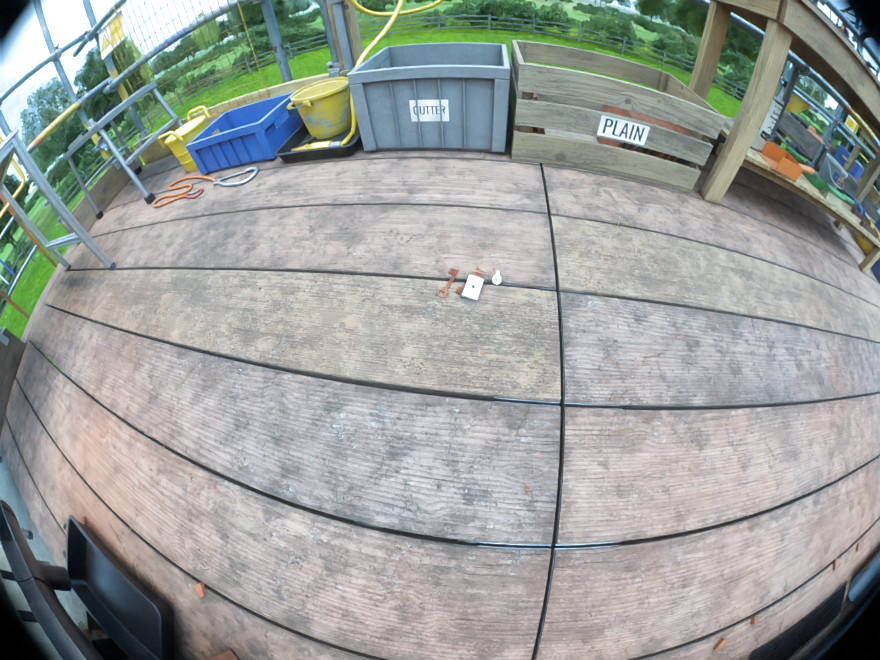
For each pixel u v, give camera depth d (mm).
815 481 288
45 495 323
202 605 296
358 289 624
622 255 635
